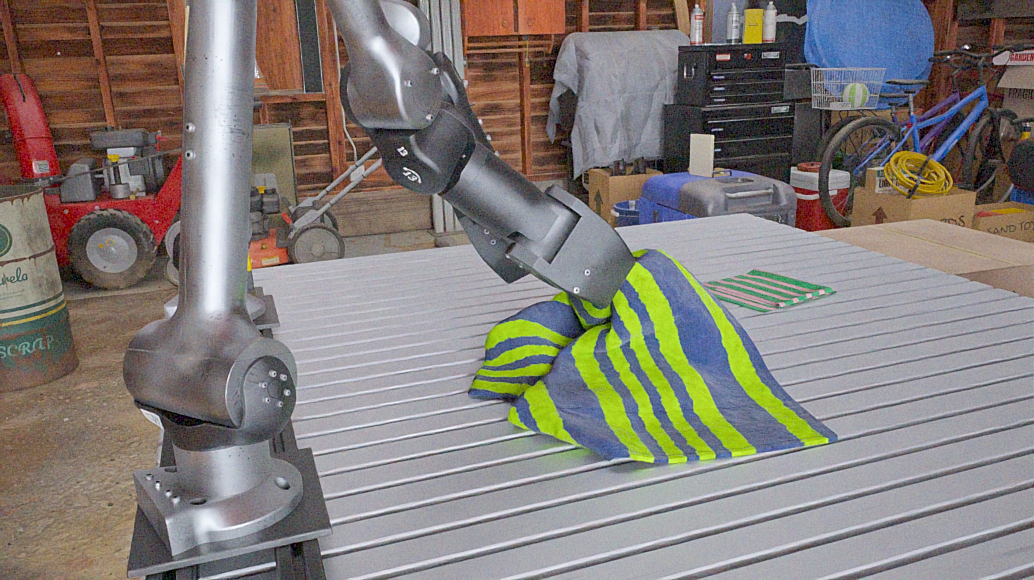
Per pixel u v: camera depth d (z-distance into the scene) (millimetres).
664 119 4769
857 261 1335
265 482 596
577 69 4848
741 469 706
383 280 1320
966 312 1078
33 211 2842
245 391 539
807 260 1351
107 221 3999
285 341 1061
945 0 5826
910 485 672
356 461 743
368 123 722
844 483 679
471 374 934
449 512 656
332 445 774
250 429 546
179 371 550
